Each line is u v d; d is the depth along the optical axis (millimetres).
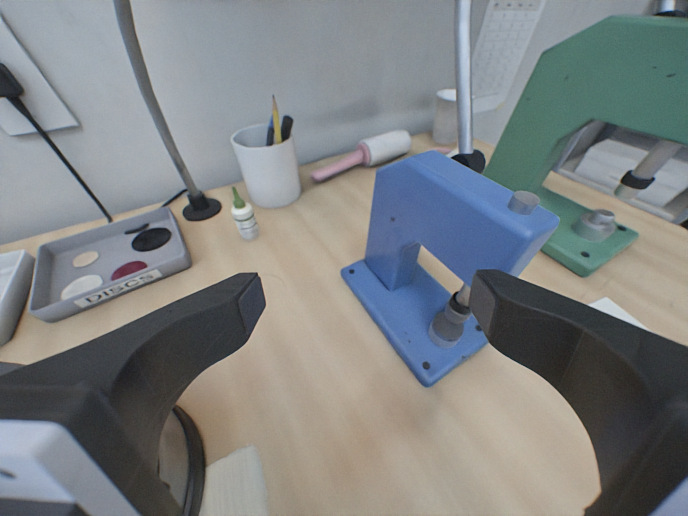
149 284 311
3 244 381
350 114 541
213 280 316
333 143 563
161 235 362
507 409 221
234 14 355
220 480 188
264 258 342
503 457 198
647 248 360
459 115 172
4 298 268
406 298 281
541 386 234
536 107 329
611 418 57
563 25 705
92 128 353
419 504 180
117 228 355
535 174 360
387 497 183
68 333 267
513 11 589
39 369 60
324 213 410
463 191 153
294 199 428
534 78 319
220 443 203
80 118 341
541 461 197
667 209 1026
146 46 331
